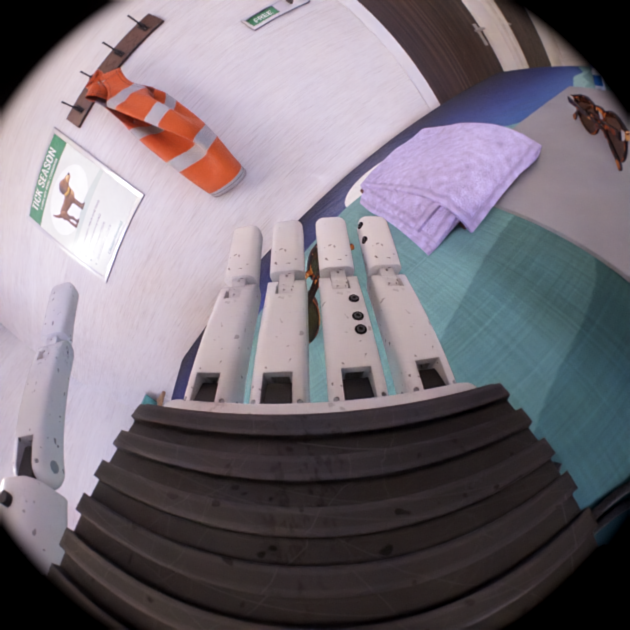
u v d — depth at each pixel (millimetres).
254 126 495
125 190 476
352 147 601
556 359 62
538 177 95
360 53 358
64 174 315
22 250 346
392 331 58
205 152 419
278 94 439
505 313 96
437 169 147
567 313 64
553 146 81
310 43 319
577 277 62
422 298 150
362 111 516
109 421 922
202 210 622
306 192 677
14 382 392
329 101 481
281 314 64
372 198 250
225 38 249
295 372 50
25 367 511
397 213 190
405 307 63
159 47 190
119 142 367
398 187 189
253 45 294
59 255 475
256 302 79
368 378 51
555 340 66
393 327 59
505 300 99
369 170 386
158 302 773
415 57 406
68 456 520
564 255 72
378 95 478
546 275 81
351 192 378
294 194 672
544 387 62
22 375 468
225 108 430
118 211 507
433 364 53
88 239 507
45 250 425
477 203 126
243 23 219
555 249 78
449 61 395
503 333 93
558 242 77
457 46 318
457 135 145
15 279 376
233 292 76
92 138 303
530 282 89
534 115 104
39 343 618
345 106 499
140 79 250
